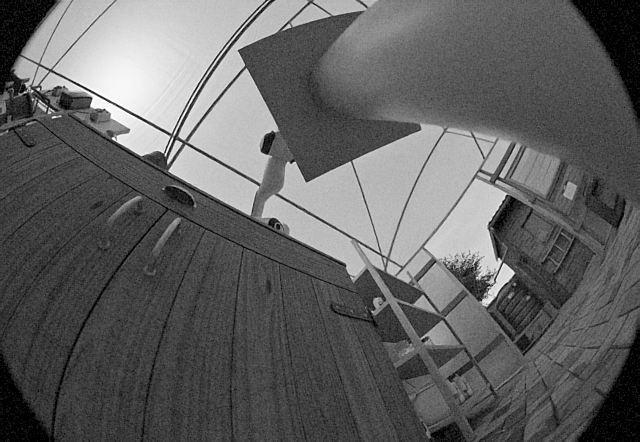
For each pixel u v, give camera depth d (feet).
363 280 5.065
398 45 0.312
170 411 0.378
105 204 0.820
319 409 0.730
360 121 1.383
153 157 1.815
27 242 0.243
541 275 7.605
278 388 0.737
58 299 0.307
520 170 5.138
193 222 1.359
